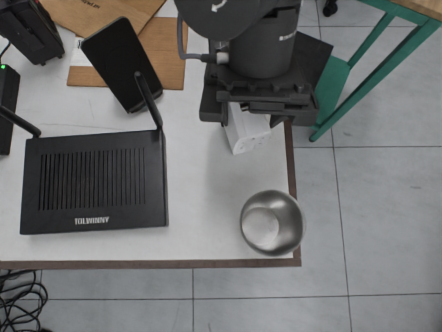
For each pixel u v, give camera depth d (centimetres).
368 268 111.5
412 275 110.9
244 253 38.2
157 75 43.1
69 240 38.6
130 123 42.0
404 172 119.3
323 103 109.5
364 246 113.2
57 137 38.4
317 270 111.4
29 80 43.4
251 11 15.3
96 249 38.3
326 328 107.1
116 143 38.2
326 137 122.5
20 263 38.0
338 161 120.3
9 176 40.4
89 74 43.1
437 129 123.2
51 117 42.2
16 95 42.4
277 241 36.2
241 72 25.2
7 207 39.5
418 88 127.2
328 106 109.3
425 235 114.0
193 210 39.4
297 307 108.7
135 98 39.9
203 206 39.5
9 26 35.6
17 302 109.1
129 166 37.5
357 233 114.3
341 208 116.3
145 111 42.3
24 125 36.8
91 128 41.8
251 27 22.1
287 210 34.2
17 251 38.3
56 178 37.2
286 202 32.9
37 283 109.9
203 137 41.5
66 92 43.0
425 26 54.7
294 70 25.9
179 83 42.8
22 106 42.6
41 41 39.7
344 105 88.8
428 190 117.7
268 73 24.6
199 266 37.9
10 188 40.0
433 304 108.7
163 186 37.1
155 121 38.2
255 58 23.7
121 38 32.9
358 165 119.9
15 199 39.7
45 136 41.6
